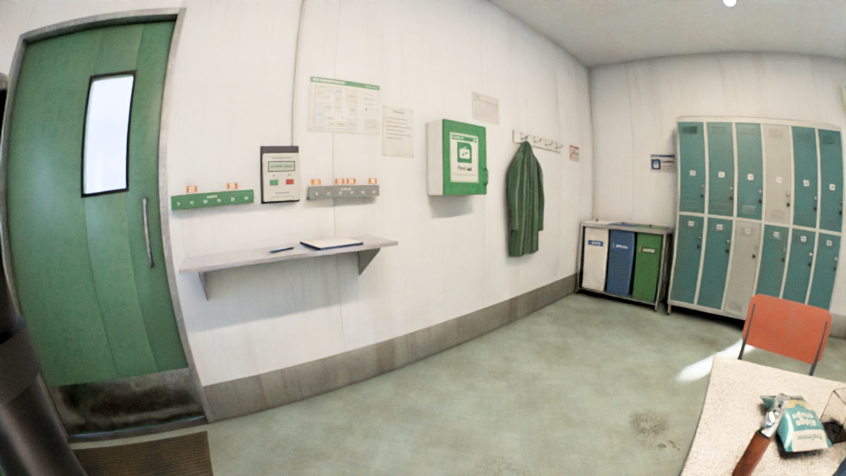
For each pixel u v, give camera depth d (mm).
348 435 1344
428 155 1924
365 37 1550
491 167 2329
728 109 2071
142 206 1029
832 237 1137
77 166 762
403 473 1119
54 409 632
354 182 1614
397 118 1766
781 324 642
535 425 1395
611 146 3273
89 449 695
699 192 2220
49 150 628
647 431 1185
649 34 2134
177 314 1138
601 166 3422
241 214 1309
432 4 1788
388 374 1937
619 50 2635
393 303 1926
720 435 329
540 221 2663
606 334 2355
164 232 1073
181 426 1154
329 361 1686
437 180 1885
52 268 708
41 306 655
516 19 2350
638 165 3046
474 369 1991
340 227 1648
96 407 842
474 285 2367
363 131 1645
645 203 3048
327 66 1452
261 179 1335
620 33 2273
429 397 1692
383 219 1810
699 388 1396
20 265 557
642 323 2481
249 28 1145
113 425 899
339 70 1498
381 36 1610
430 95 1895
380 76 1657
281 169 1355
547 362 2018
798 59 1213
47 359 656
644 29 2074
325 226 1594
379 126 1701
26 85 420
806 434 195
